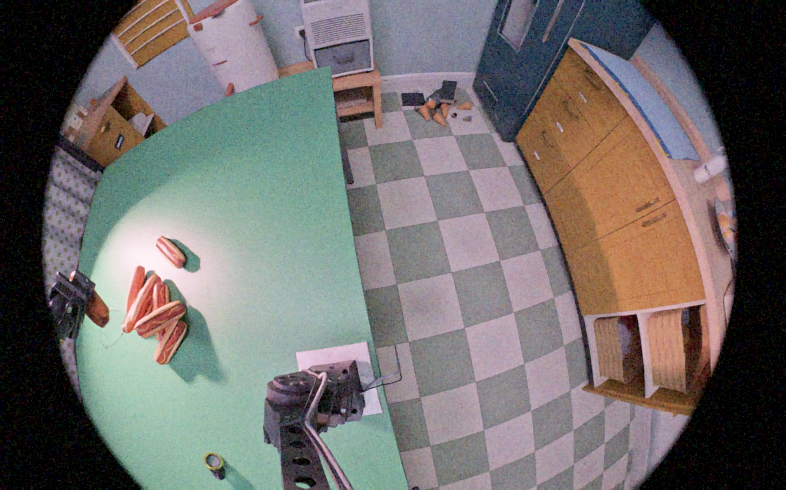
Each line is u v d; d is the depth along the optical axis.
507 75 1.165
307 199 0.520
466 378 1.065
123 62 0.621
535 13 0.720
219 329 0.428
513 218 1.331
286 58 1.185
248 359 0.412
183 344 0.411
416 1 0.973
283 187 0.531
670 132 0.478
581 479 0.772
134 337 0.402
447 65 1.481
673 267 0.485
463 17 1.089
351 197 1.367
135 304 0.361
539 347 1.099
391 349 1.118
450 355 1.105
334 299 0.454
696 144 0.475
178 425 0.342
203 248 0.484
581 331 1.111
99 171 0.571
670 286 0.498
